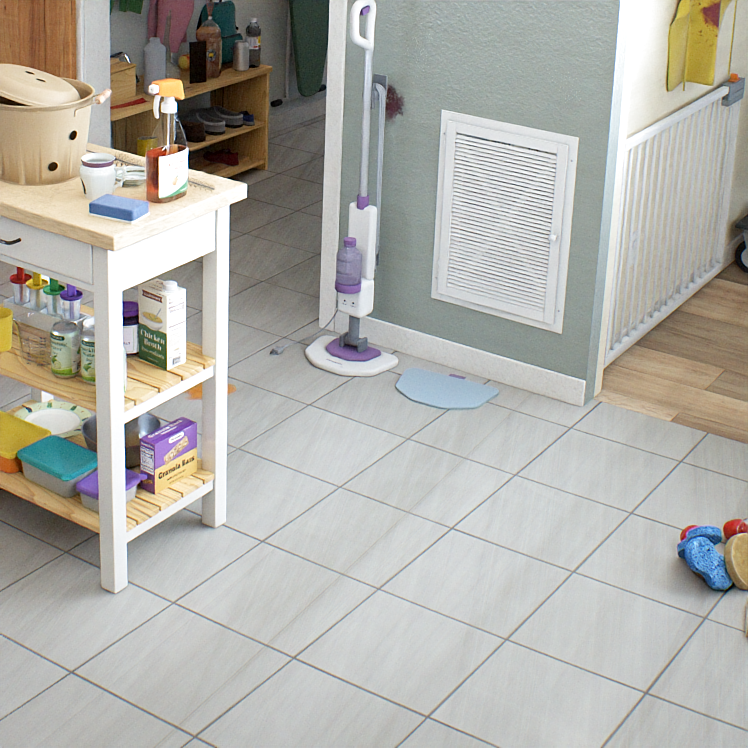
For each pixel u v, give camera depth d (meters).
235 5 6.520
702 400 4.340
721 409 4.283
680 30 4.530
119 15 5.909
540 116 4.186
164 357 3.403
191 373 3.410
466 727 2.893
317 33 6.923
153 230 3.139
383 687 3.017
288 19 6.830
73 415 3.801
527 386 4.384
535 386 4.367
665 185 4.613
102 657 3.087
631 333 4.614
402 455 3.994
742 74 5.174
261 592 3.347
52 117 3.279
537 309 4.308
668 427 4.172
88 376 3.311
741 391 4.399
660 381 4.462
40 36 5.240
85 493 3.351
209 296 3.445
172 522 3.630
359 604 3.314
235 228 5.671
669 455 4.011
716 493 3.811
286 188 6.146
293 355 4.593
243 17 6.583
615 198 4.196
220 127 6.102
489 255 4.368
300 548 3.533
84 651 3.104
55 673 3.025
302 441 4.057
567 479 3.880
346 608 3.294
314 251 5.459
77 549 3.494
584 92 4.090
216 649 3.131
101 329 3.145
